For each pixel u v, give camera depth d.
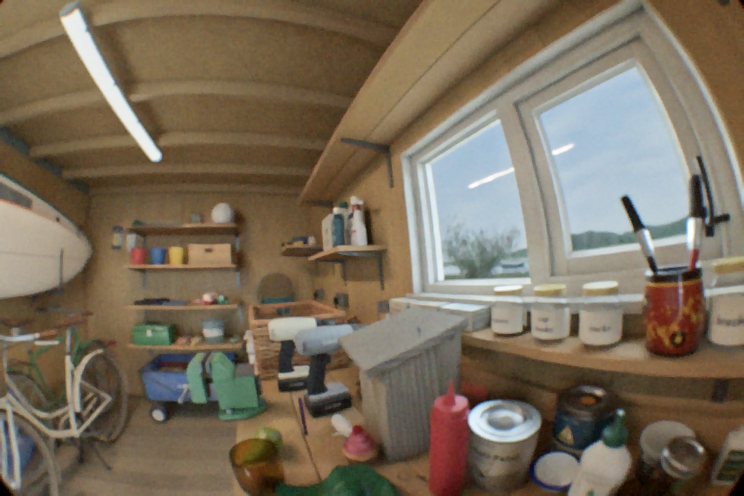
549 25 0.307
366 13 0.665
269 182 2.292
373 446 0.321
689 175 0.168
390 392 0.330
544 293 0.334
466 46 0.449
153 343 1.365
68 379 0.543
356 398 0.567
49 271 0.697
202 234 2.006
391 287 0.982
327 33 0.748
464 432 0.231
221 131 1.302
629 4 0.140
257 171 1.843
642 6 0.124
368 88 0.618
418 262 0.858
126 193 1.651
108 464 0.504
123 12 0.296
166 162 1.492
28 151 0.530
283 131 1.449
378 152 1.037
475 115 0.606
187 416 1.364
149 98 0.737
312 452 0.342
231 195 2.201
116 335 1.442
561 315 0.309
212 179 1.997
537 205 0.462
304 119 1.351
